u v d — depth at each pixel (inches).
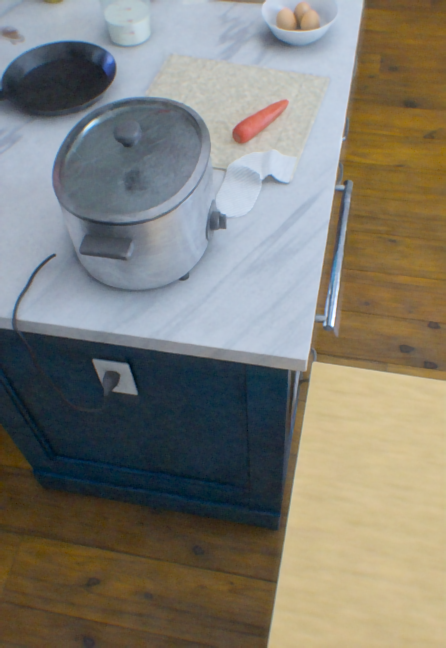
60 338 47.60
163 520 72.79
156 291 44.88
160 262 42.24
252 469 60.38
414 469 45.09
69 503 74.41
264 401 49.30
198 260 45.42
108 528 72.60
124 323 43.52
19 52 61.35
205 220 43.78
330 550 42.35
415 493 44.16
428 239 93.44
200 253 44.87
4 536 72.68
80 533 72.44
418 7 125.68
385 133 106.30
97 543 71.74
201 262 46.11
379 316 86.51
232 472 63.30
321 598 40.76
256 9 63.38
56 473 71.91
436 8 125.20
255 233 47.37
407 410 47.59
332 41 59.87
